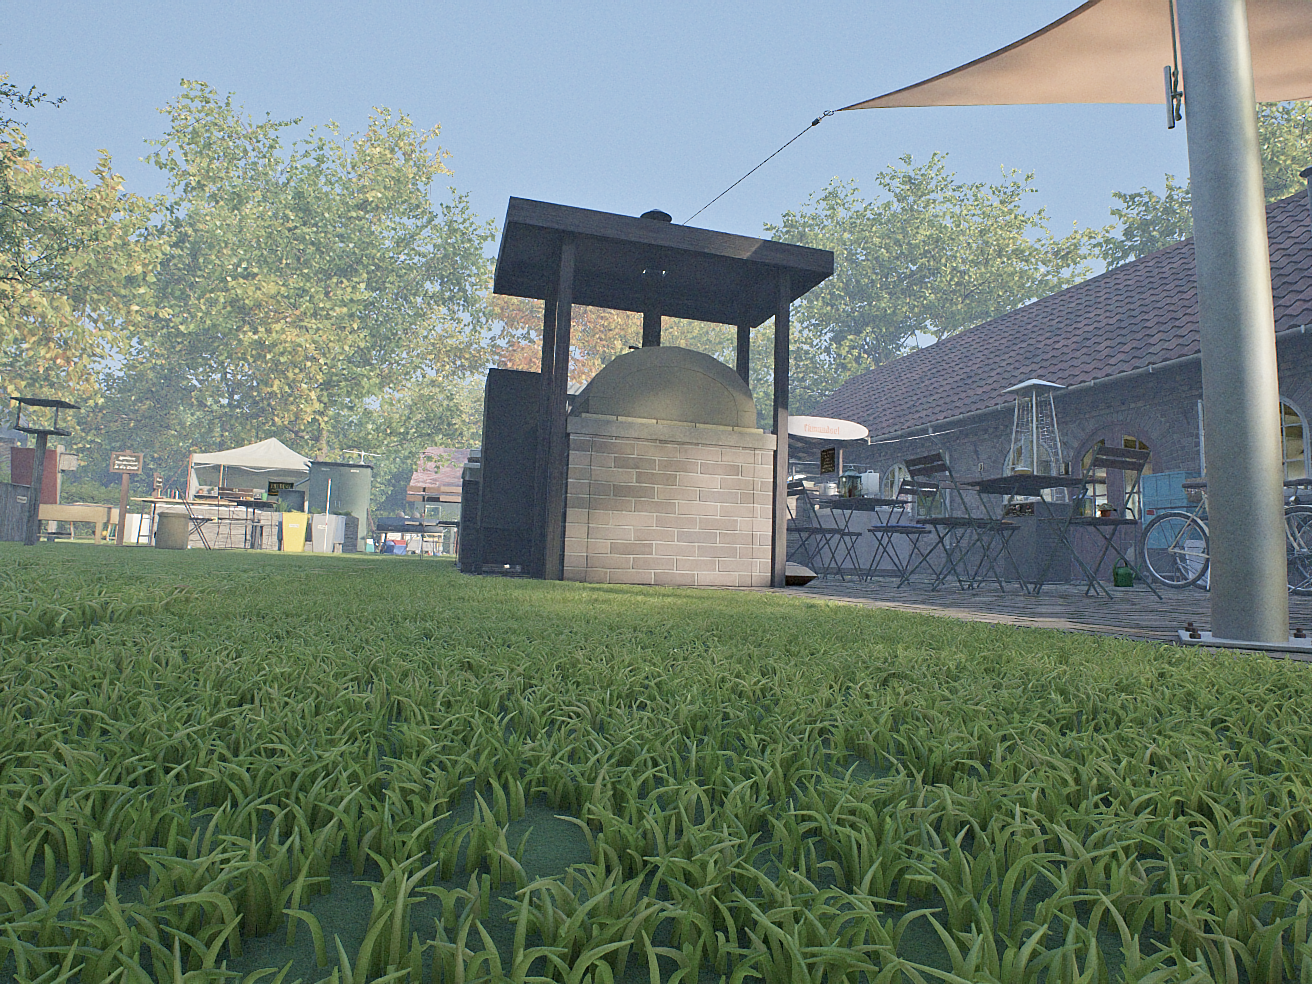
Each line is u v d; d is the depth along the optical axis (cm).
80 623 112.4
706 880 29.1
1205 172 161.6
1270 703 68.5
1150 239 2639.4
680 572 406.0
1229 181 157.7
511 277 477.2
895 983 23.2
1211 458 158.0
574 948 25.9
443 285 3066.1
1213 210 159.6
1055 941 28.3
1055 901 27.8
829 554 1004.1
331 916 28.5
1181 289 1065.3
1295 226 989.5
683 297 507.3
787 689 71.0
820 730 63.0
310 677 68.5
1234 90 158.9
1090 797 39.1
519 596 196.3
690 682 77.7
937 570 1370.0
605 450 399.4
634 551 399.3
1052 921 30.0
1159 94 391.1
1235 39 159.9
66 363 2182.2
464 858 34.8
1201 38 163.5
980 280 3098.7
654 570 401.7
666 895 31.7
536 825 39.5
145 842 31.4
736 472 421.0
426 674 79.5
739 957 26.8
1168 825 36.5
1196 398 901.2
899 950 27.5
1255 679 89.6
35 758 40.0
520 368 2892.4
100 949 21.9
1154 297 1128.8
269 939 26.5
